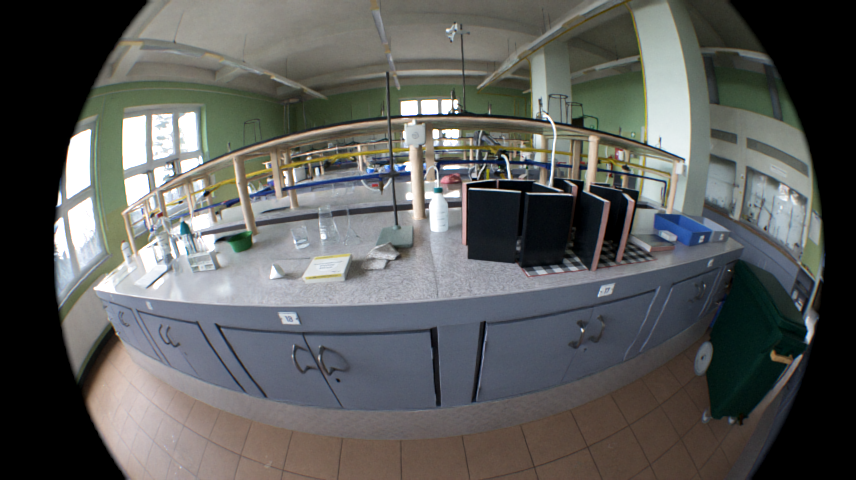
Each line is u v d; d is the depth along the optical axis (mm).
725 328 663
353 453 835
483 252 702
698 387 753
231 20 1272
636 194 818
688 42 671
